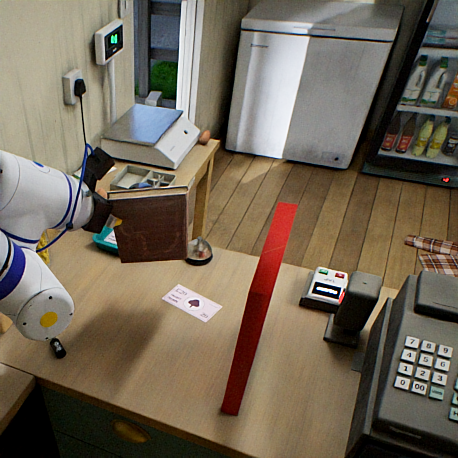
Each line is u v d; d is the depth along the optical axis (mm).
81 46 1650
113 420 1066
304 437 919
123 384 1026
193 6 2565
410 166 3036
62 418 1184
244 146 3425
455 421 766
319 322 1114
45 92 1549
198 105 2994
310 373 1019
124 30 1879
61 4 1482
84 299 1208
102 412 1066
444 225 2841
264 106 3173
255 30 2904
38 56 1461
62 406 1135
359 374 1010
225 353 1067
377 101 3355
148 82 4191
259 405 972
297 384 1002
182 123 1922
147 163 1856
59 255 1332
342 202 3052
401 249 2716
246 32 2916
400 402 794
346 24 2700
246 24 2882
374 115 3424
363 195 3091
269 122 3232
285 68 2962
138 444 1102
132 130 1848
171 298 1193
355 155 3429
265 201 3105
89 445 1230
